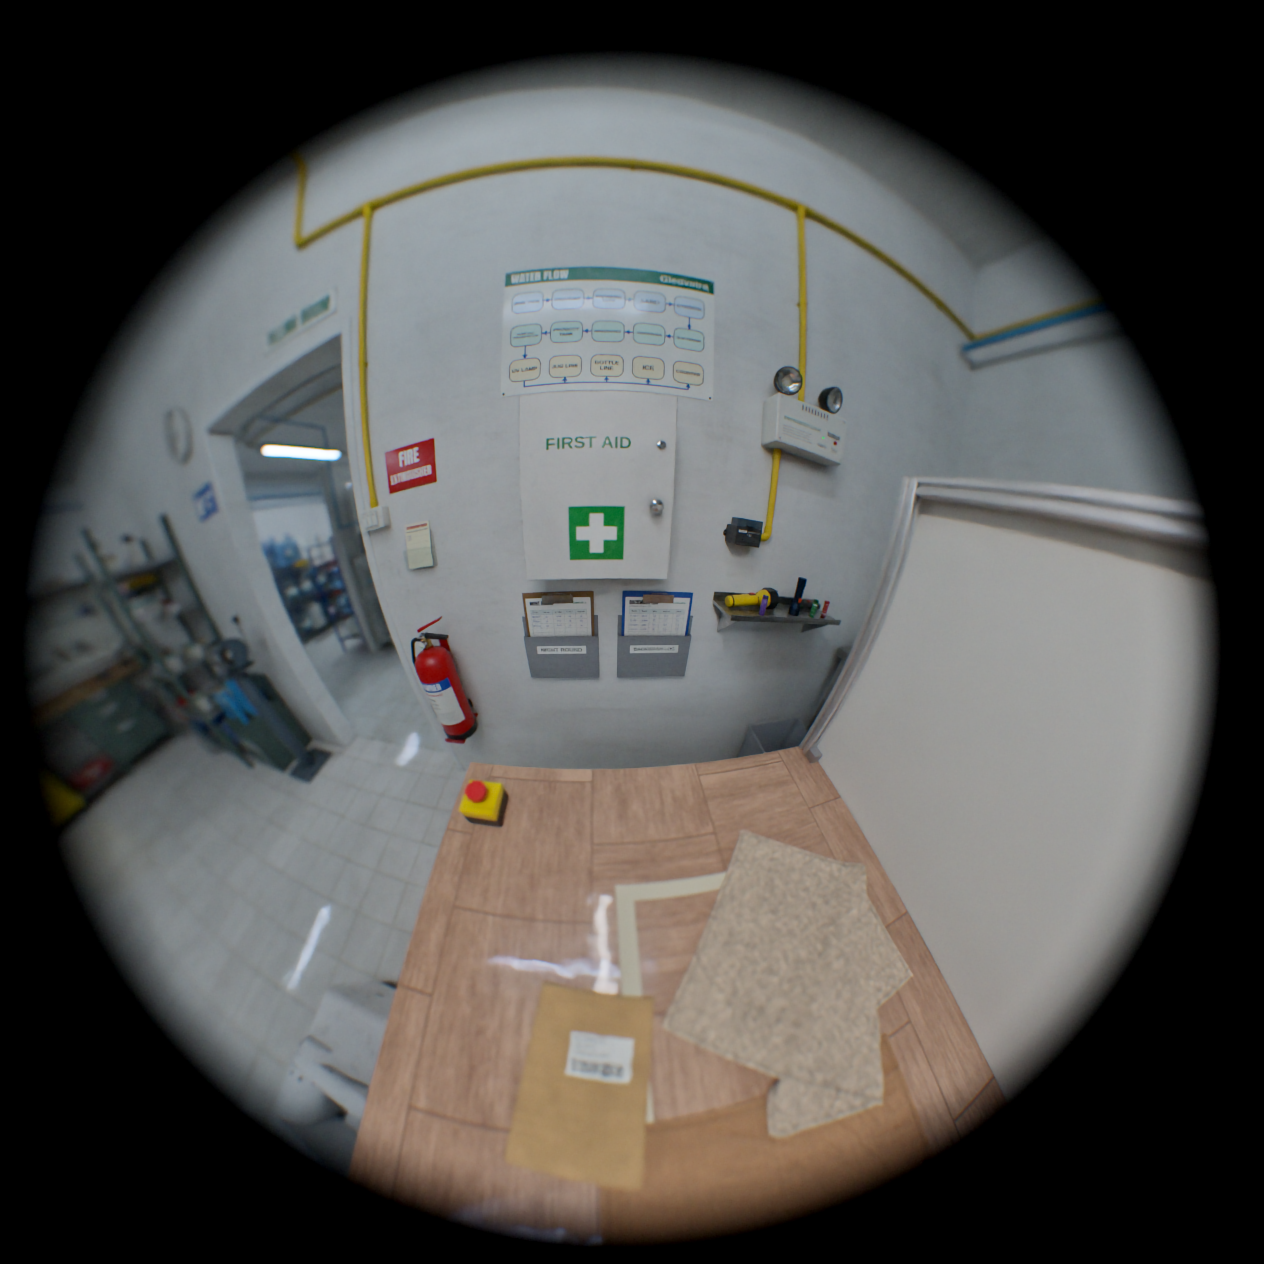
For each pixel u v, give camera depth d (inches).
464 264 8.92
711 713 43.60
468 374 16.70
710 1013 5.33
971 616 6.91
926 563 9.36
